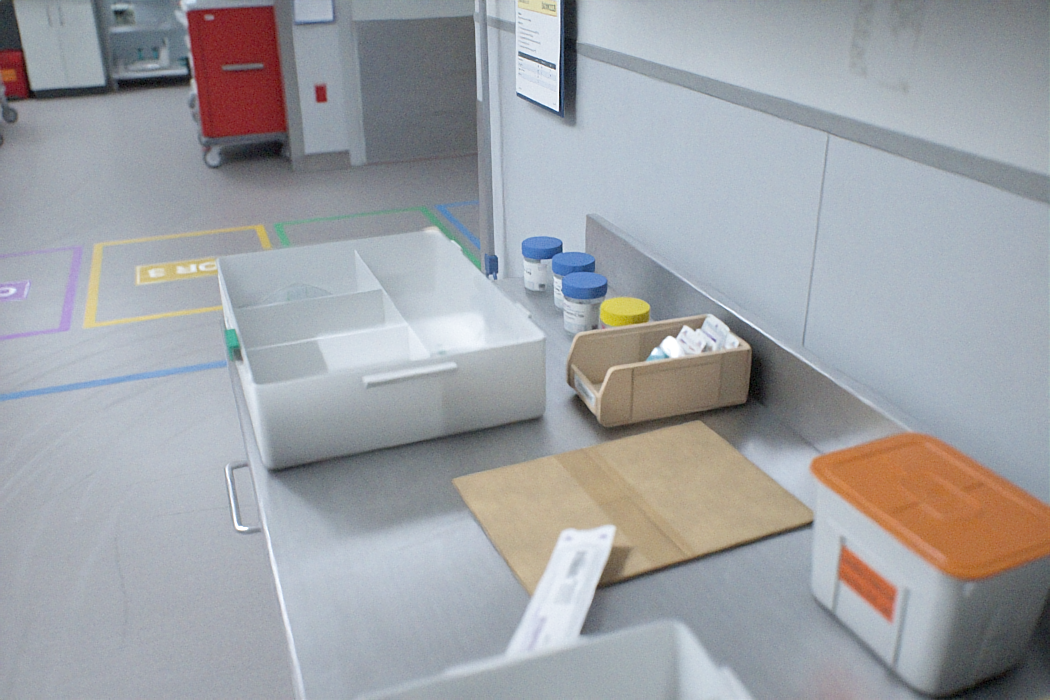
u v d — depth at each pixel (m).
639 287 1.374
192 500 2.553
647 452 1.014
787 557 0.854
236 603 2.169
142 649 2.032
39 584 2.232
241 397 1.147
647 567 0.836
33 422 2.953
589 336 1.126
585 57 1.551
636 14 1.367
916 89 0.878
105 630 2.086
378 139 5.902
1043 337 0.785
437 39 5.788
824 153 1.016
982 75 0.804
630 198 1.476
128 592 2.205
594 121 1.557
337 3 5.513
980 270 0.839
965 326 0.866
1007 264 0.809
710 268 1.281
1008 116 0.785
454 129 6.047
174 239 4.617
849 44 0.954
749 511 0.913
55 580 2.245
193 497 2.566
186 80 9.120
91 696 1.908
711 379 1.088
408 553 0.865
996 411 0.846
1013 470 0.837
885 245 0.950
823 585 0.782
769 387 1.093
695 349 1.105
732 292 1.238
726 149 1.198
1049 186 0.754
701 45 1.216
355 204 5.138
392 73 5.773
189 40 5.535
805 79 1.029
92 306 3.831
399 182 5.548
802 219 1.072
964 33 0.814
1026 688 0.705
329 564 0.851
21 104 8.077
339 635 0.766
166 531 2.424
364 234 4.656
